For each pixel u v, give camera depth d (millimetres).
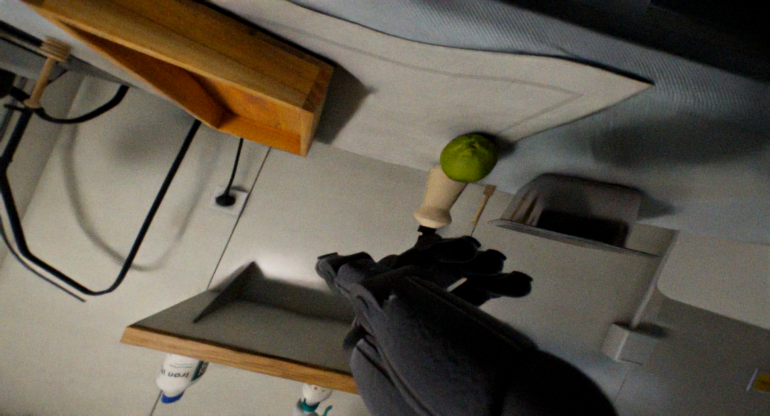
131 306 642
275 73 170
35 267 629
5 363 634
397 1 125
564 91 150
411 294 68
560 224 290
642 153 204
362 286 73
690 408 716
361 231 660
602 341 698
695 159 191
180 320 501
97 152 626
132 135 628
